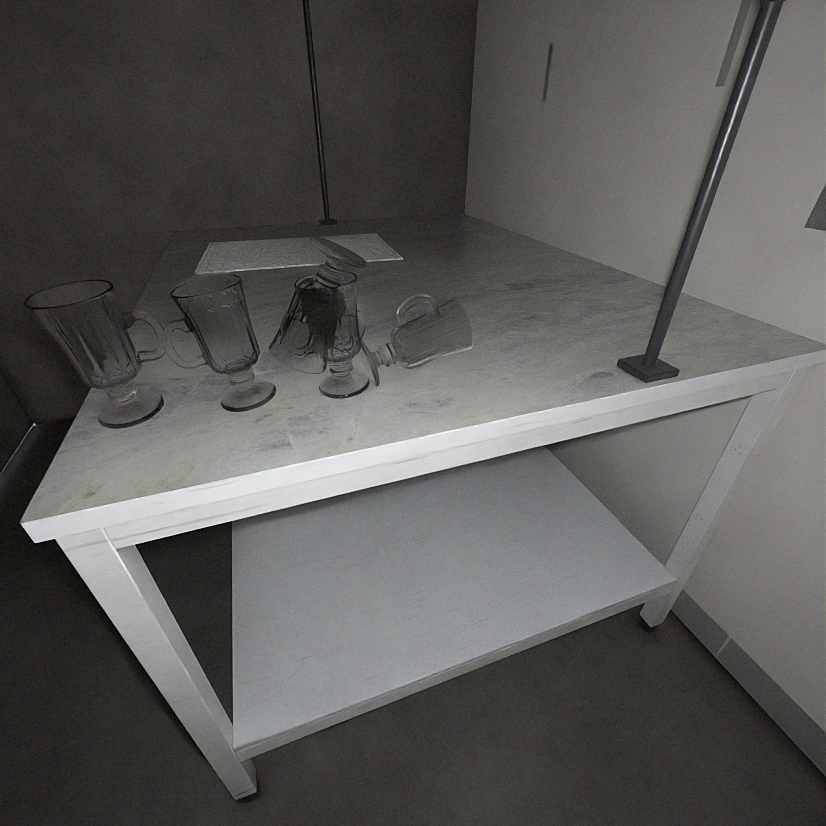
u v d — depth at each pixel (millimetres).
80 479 442
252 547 1120
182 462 464
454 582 1033
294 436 504
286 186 1852
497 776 918
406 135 1908
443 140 1970
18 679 1081
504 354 687
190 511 460
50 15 1379
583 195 1239
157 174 1681
